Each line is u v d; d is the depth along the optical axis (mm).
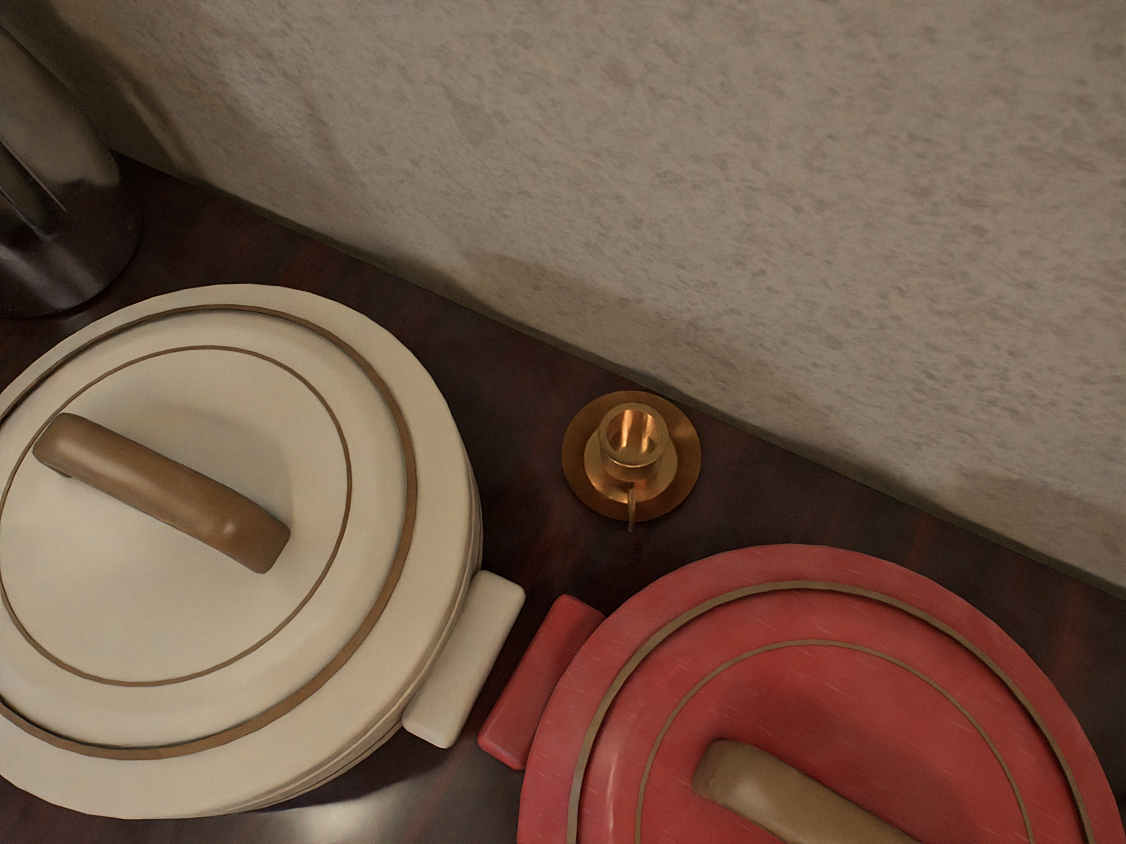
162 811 298
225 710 298
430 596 324
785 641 304
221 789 299
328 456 332
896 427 405
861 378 384
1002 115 239
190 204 524
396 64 350
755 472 446
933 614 316
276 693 301
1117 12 201
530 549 432
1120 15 202
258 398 342
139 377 348
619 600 420
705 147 306
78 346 366
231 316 364
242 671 300
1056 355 311
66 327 491
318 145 439
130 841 382
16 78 405
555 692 316
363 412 341
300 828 383
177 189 529
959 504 439
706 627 310
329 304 379
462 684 338
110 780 298
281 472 328
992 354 327
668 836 279
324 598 310
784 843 276
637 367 481
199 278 502
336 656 305
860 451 441
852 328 355
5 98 399
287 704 300
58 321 492
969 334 324
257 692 300
